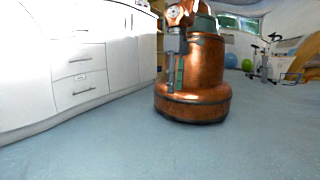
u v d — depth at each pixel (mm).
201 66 513
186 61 527
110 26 726
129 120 618
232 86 1361
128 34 911
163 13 1698
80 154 330
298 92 1067
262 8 2573
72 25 435
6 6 289
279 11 2483
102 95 781
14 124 308
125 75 968
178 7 304
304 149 295
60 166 237
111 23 726
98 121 592
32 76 318
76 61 525
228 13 3501
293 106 637
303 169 240
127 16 847
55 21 349
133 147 418
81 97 628
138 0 957
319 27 2359
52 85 414
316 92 1064
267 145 307
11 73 291
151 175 297
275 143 309
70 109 587
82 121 574
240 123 542
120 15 777
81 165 274
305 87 1395
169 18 335
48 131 386
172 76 375
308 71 2402
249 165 250
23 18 301
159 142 450
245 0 2561
